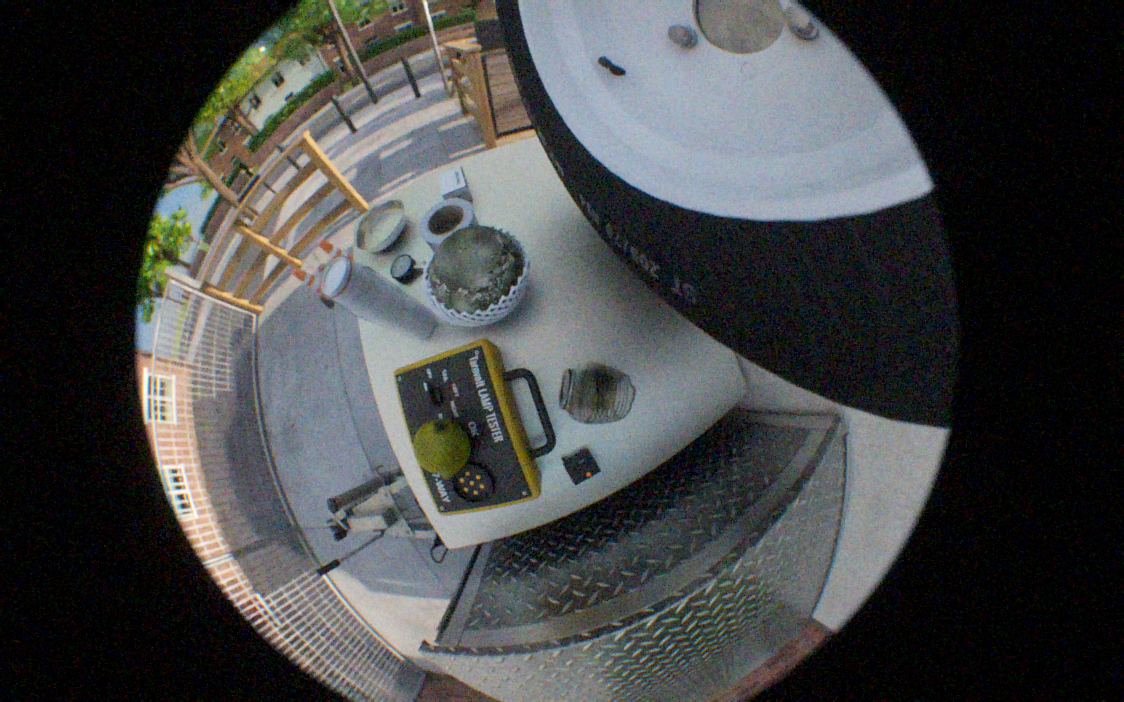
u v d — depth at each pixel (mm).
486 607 169
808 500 110
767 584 82
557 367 365
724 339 151
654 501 304
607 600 144
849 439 113
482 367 287
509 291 295
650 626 89
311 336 1323
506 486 254
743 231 97
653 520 259
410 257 386
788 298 79
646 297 393
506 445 266
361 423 1194
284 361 1264
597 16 88
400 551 977
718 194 106
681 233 147
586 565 222
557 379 361
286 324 1345
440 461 196
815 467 121
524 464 265
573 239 417
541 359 368
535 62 151
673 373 363
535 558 275
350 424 1187
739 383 357
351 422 1191
